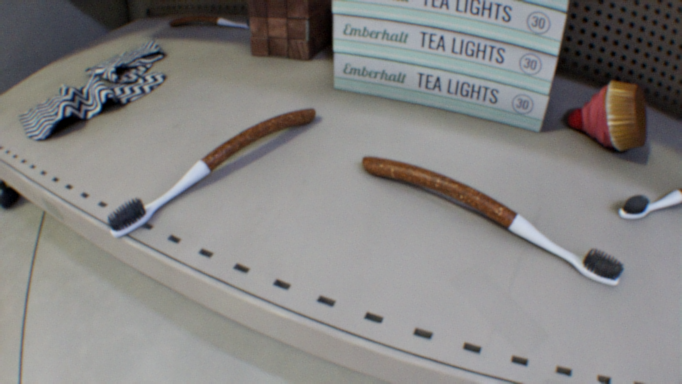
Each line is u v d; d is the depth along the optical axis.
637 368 0.157
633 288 0.199
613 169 0.296
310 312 0.193
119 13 0.759
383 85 0.360
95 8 0.687
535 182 0.277
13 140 0.321
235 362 0.340
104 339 0.341
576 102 0.394
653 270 0.209
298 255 0.221
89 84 0.367
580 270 0.209
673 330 0.171
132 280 0.403
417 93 0.353
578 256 0.215
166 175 0.273
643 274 0.207
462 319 0.190
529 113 0.325
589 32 0.424
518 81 0.311
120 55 0.485
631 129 0.275
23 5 0.505
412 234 0.235
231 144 0.272
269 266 0.214
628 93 0.274
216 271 0.210
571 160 0.302
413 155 0.297
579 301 0.195
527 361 0.171
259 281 0.206
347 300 0.199
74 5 0.629
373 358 0.183
